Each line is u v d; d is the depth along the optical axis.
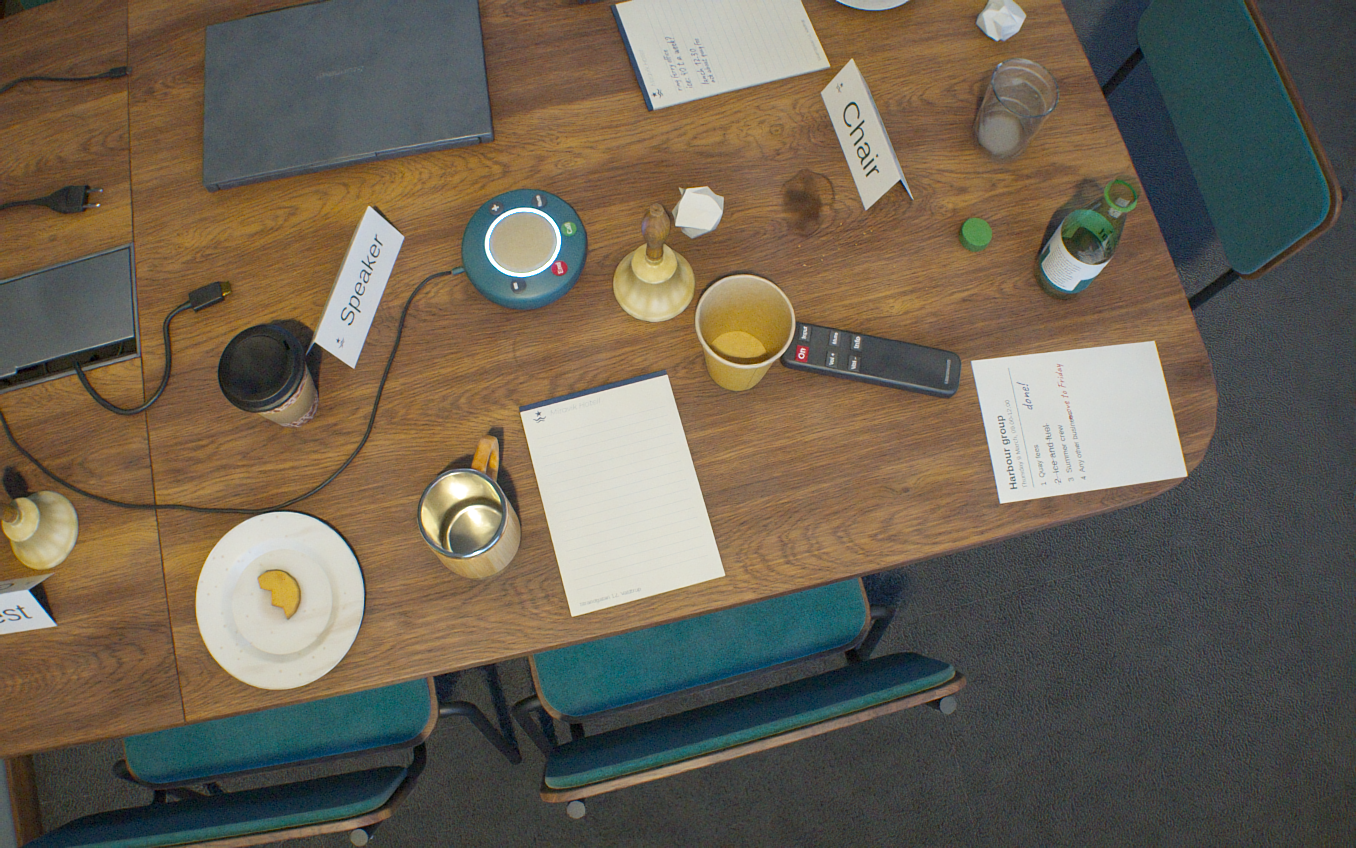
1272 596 1.831
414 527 1.096
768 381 1.141
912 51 1.253
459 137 1.187
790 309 1.043
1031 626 1.816
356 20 1.229
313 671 1.041
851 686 1.064
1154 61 1.395
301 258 1.172
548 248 1.138
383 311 1.157
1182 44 1.335
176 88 1.232
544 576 1.085
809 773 1.750
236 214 1.186
